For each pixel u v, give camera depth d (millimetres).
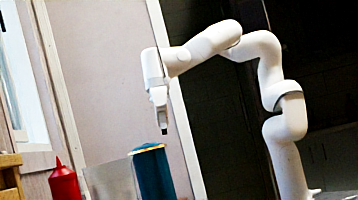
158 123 3065
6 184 1683
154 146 2751
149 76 3009
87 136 3716
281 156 3285
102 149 3718
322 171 5855
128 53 3700
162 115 2960
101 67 3703
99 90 3707
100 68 3703
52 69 3567
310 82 6275
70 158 3773
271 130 3281
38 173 2862
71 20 3696
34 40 3521
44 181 2939
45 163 2994
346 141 5845
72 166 3774
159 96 2923
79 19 3695
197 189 3714
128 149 3717
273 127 3271
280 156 3286
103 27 3696
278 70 3292
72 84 3707
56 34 3699
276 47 3268
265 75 3291
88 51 3701
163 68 3009
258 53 3263
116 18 3694
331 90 6276
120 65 3702
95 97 3709
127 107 3709
